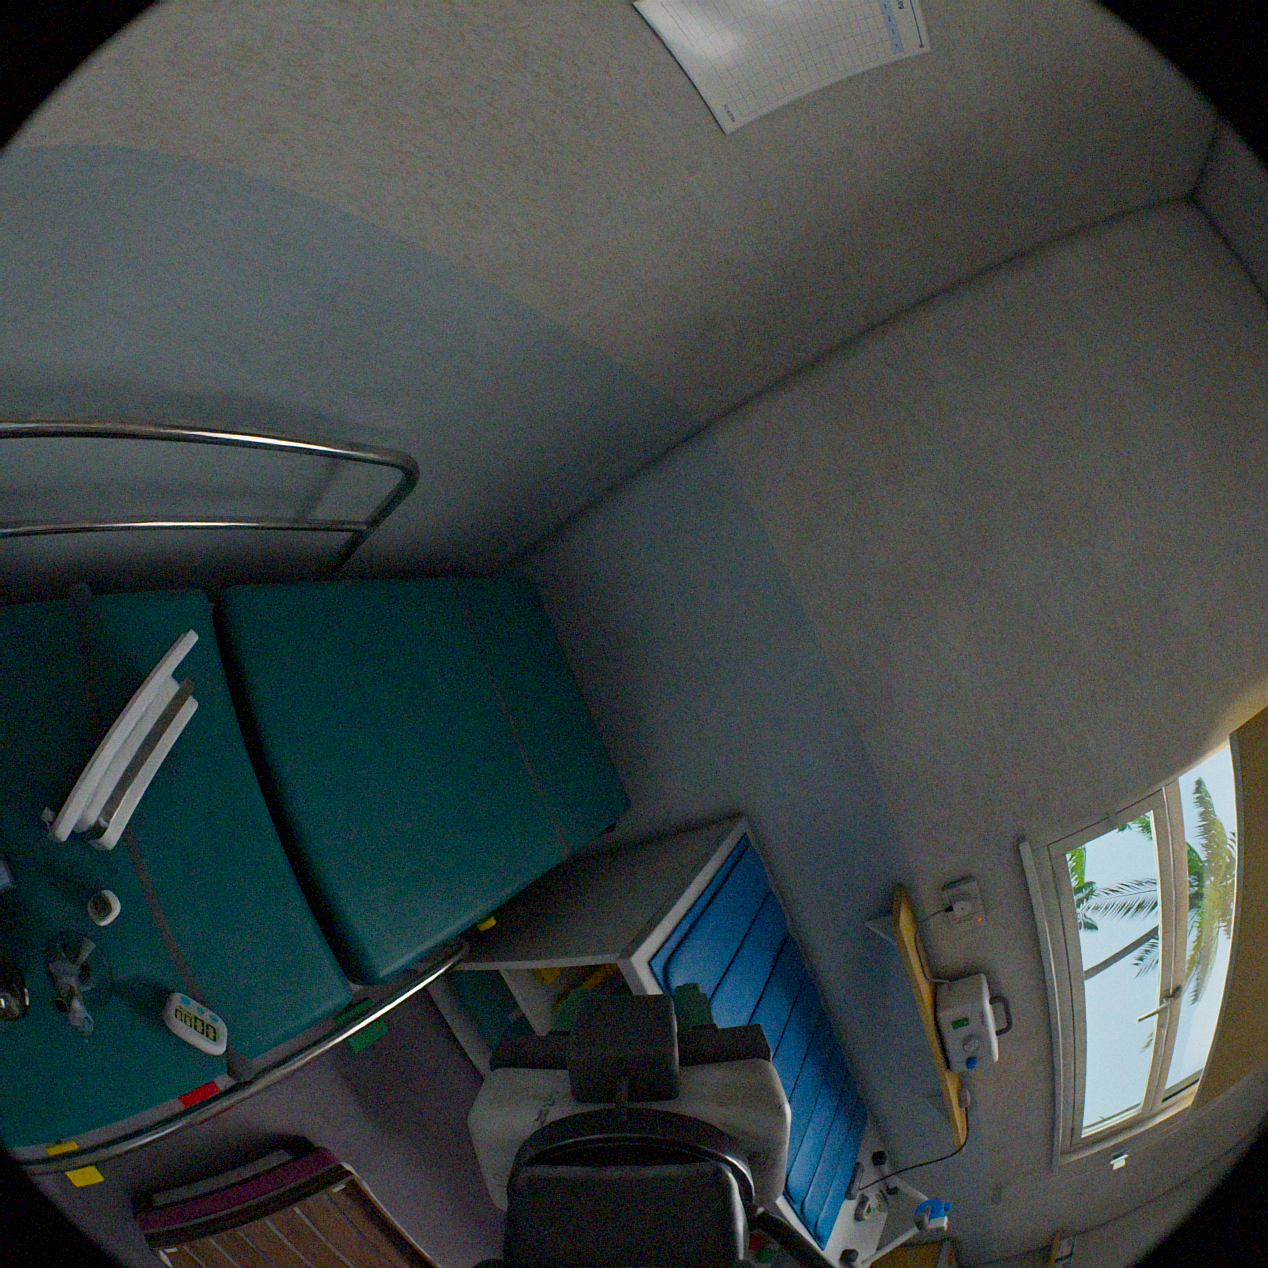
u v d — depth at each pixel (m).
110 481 0.442
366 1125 0.796
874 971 1.094
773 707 1.161
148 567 0.637
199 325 0.355
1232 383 0.523
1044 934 0.863
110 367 0.314
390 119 0.263
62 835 0.228
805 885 1.164
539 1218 0.075
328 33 0.146
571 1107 0.119
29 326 0.190
